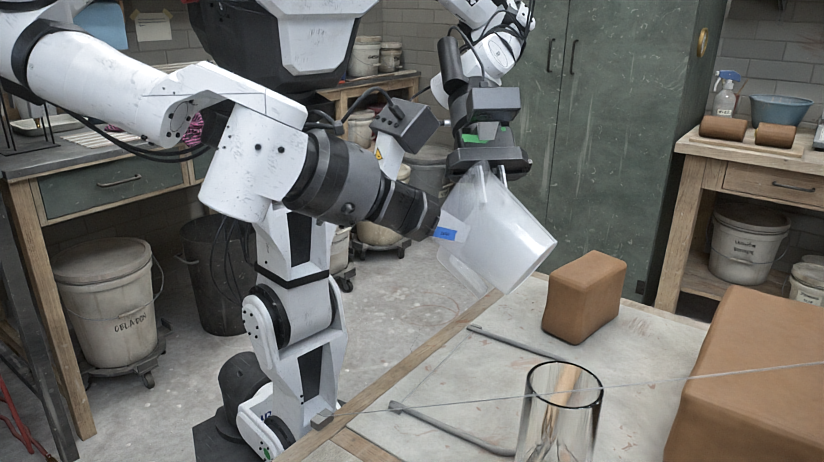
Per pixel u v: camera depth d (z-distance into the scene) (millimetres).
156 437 1657
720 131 1851
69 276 1644
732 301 712
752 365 586
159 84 478
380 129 603
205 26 892
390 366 2001
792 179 1740
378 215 579
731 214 2129
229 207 492
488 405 731
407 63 3222
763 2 2104
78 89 477
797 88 2122
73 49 475
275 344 1086
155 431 1680
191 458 1583
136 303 1786
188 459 1580
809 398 537
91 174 1471
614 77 2012
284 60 841
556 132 2215
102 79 477
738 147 1804
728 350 611
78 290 1663
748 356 600
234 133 489
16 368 1590
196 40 2333
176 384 1890
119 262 1742
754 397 535
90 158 1437
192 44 2323
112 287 1693
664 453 586
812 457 490
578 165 2201
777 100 2139
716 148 1815
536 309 961
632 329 904
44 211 1398
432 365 810
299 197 532
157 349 1927
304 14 806
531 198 2376
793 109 1971
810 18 2030
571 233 2311
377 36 2942
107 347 1779
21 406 1769
